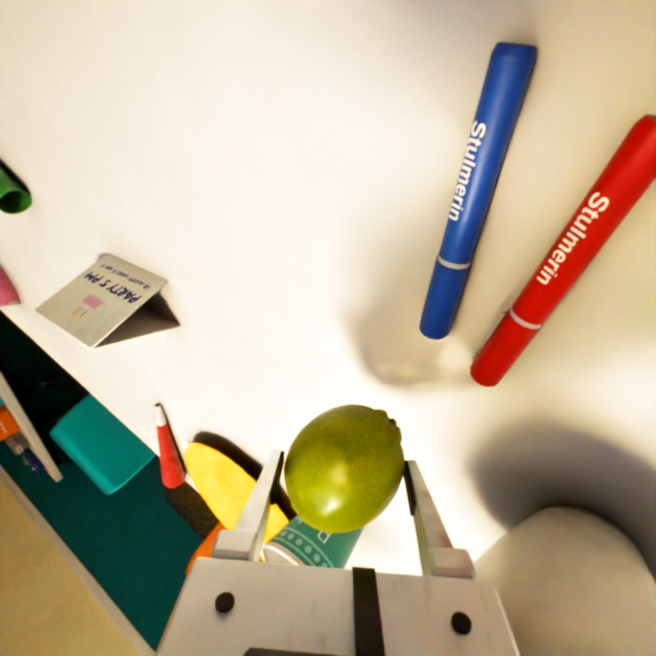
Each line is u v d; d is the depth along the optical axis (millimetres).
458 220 187
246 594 136
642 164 139
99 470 1097
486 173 171
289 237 280
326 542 365
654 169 140
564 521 227
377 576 144
